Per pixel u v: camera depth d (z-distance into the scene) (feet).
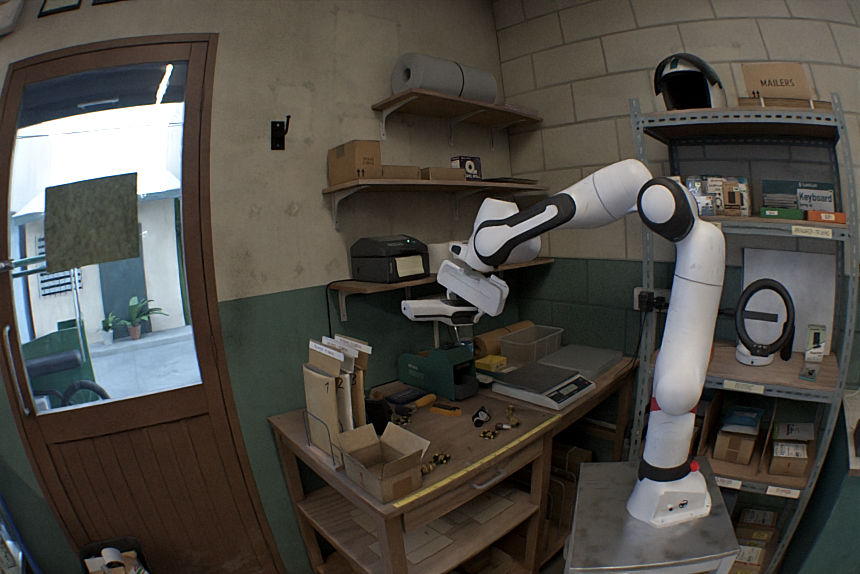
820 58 2.494
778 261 3.737
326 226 4.814
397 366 5.605
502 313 6.888
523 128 6.494
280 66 4.189
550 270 6.567
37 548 2.125
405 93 4.521
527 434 3.783
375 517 2.922
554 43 5.690
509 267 5.672
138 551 3.081
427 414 4.428
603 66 5.183
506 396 4.746
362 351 3.538
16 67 1.872
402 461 2.858
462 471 3.253
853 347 2.875
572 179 6.007
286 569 4.559
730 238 4.293
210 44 3.576
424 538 3.829
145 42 3.041
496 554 4.489
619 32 4.820
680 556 1.995
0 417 2.147
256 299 4.324
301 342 4.704
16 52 1.787
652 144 4.921
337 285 4.708
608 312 5.880
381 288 4.395
